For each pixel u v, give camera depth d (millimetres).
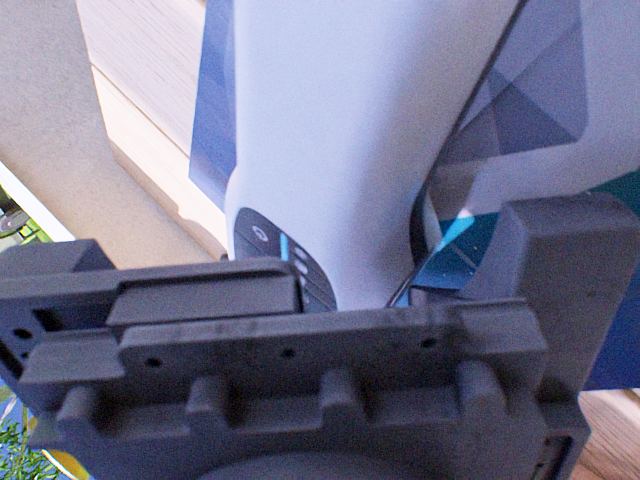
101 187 407
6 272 83
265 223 128
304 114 85
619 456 190
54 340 78
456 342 64
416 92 70
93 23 262
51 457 342
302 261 129
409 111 73
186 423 67
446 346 65
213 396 67
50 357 74
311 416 70
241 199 129
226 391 69
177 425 71
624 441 182
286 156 98
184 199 350
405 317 63
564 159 122
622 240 76
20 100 420
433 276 195
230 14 175
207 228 357
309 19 70
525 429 68
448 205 162
